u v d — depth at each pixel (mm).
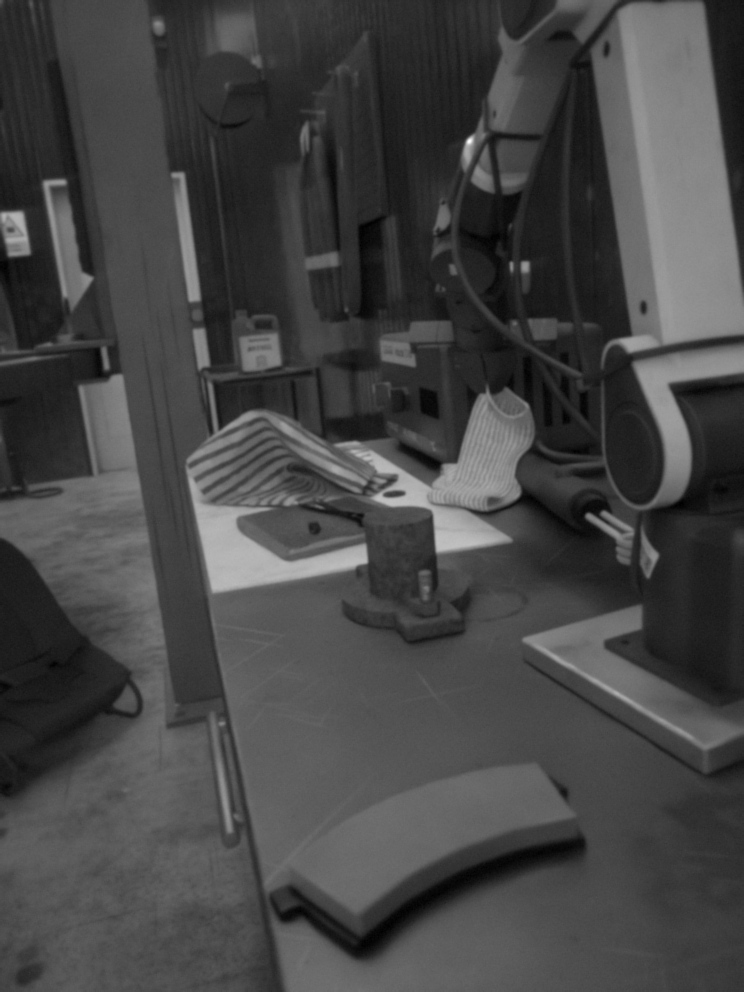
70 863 1802
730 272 439
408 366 1133
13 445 5812
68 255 5947
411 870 323
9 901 1701
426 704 483
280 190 4273
